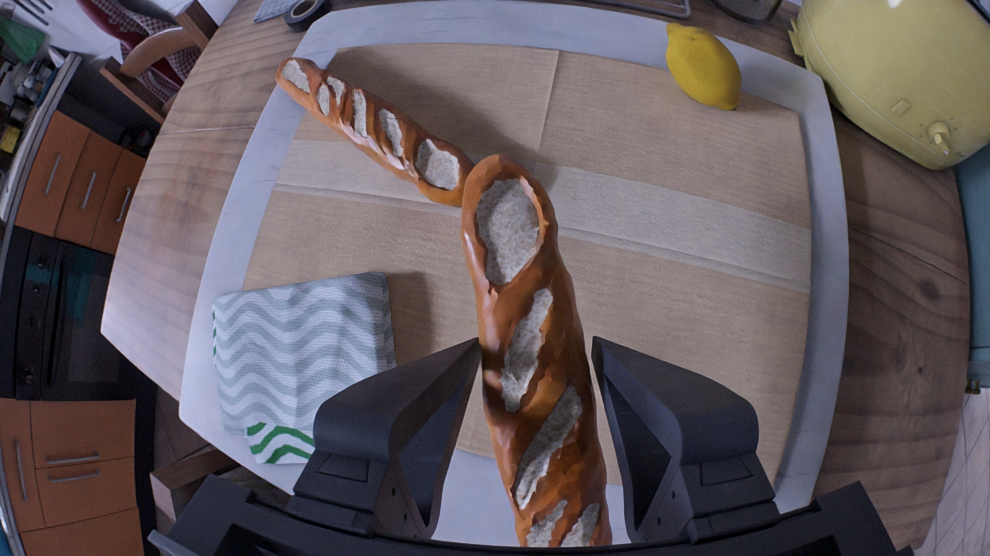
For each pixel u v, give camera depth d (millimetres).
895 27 113
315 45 306
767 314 191
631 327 206
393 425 71
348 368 220
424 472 98
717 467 58
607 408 116
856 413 187
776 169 205
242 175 287
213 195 330
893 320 191
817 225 196
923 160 188
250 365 234
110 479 867
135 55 441
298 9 355
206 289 271
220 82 375
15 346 523
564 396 120
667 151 221
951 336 164
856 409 187
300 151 272
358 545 52
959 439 545
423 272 233
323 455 71
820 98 210
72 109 832
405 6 295
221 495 58
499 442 123
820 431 170
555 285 126
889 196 208
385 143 227
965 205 214
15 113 470
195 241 323
